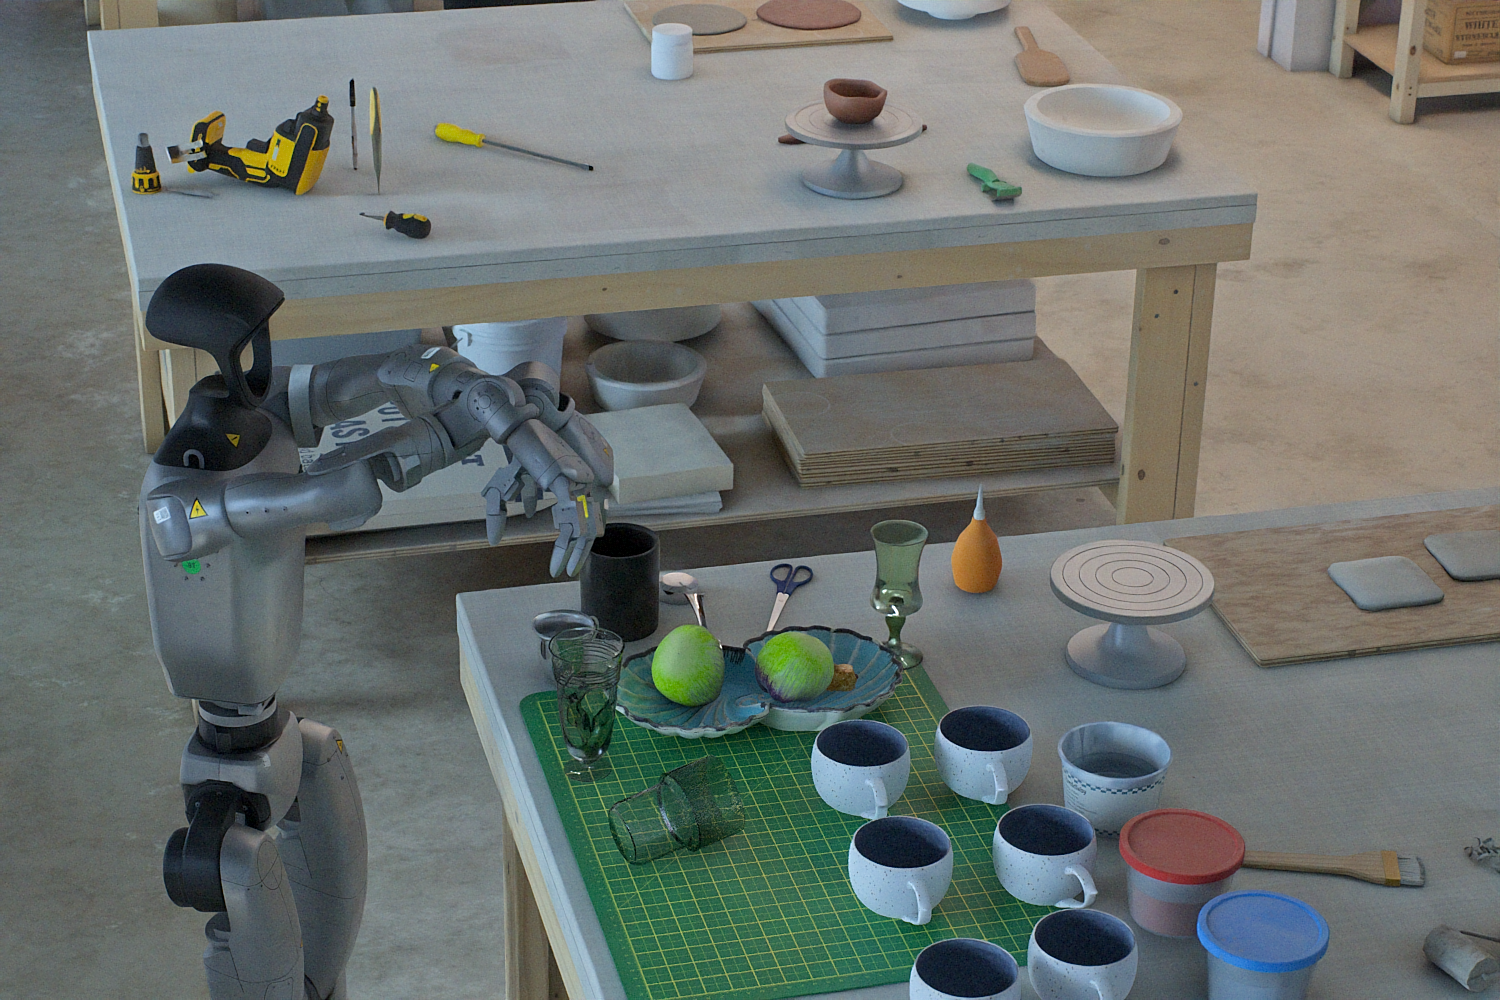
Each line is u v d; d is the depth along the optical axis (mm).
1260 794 3141
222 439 3204
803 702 3218
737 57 5470
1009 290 5577
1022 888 2910
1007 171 4964
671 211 4776
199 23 7710
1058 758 3199
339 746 3545
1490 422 6033
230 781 3354
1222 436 5954
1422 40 7535
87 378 6112
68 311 6417
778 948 2875
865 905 2910
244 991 3362
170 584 3217
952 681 3341
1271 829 3082
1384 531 3659
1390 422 6026
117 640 5151
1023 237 4827
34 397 6026
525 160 4973
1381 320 6490
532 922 3578
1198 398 5088
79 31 8122
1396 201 7135
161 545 3115
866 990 2822
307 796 3510
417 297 4617
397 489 3090
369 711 4953
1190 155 5047
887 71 5413
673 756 3184
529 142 5050
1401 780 3171
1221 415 6042
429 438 3082
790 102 5254
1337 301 6581
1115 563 3371
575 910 2931
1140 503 5151
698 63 5436
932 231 4782
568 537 3057
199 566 3198
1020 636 3435
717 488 5092
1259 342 6373
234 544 3180
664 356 5534
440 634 5188
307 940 3618
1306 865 3009
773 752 3194
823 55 5488
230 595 3209
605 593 3378
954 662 3379
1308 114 7681
